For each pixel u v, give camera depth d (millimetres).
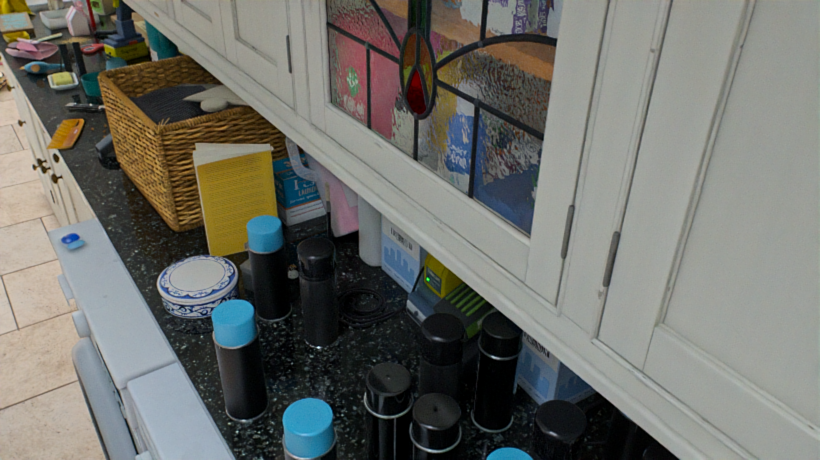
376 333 1285
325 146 1139
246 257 1480
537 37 676
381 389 901
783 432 567
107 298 1445
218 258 1392
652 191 603
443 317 1015
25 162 3727
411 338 1276
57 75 2268
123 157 1746
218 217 1428
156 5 1718
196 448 1125
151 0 1742
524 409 1137
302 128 1196
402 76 901
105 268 1532
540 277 769
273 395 1151
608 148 631
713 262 585
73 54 2521
